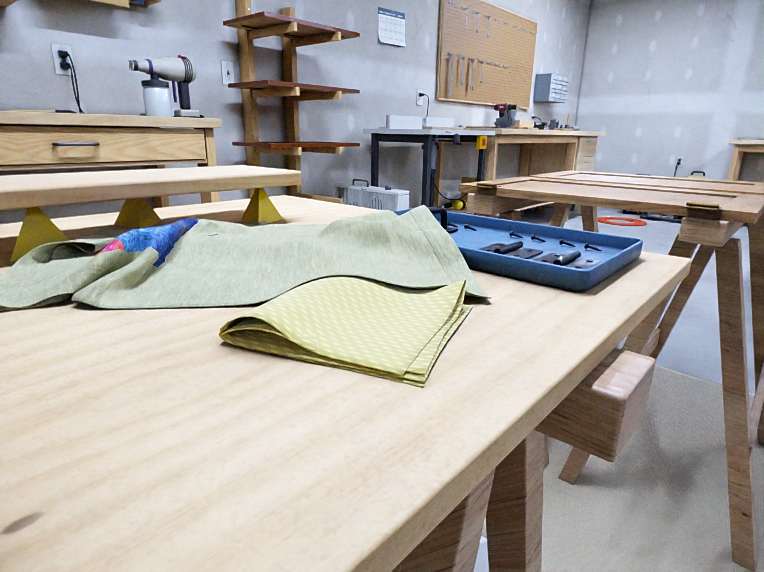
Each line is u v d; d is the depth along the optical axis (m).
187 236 0.459
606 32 5.590
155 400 0.224
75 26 1.957
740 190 1.151
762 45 4.715
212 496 0.166
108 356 0.266
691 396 1.655
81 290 0.340
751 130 4.910
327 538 0.150
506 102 4.611
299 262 0.426
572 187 1.199
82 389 0.232
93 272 0.357
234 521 0.156
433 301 0.336
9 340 0.283
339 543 0.148
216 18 2.381
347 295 0.328
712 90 5.051
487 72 4.255
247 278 0.391
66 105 1.990
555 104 5.497
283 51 2.682
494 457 0.205
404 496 0.168
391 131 3.026
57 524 0.153
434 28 3.634
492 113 4.513
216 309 0.338
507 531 0.459
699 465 1.307
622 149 5.743
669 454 1.350
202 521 0.155
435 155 3.310
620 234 4.369
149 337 0.291
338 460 0.185
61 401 0.222
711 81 5.041
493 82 4.363
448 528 0.335
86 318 0.318
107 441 0.194
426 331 0.294
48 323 0.309
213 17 2.369
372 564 0.148
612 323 0.326
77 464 0.180
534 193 1.059
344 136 3.180
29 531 0.150
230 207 0.780
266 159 2.767
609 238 0.519
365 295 0.333
